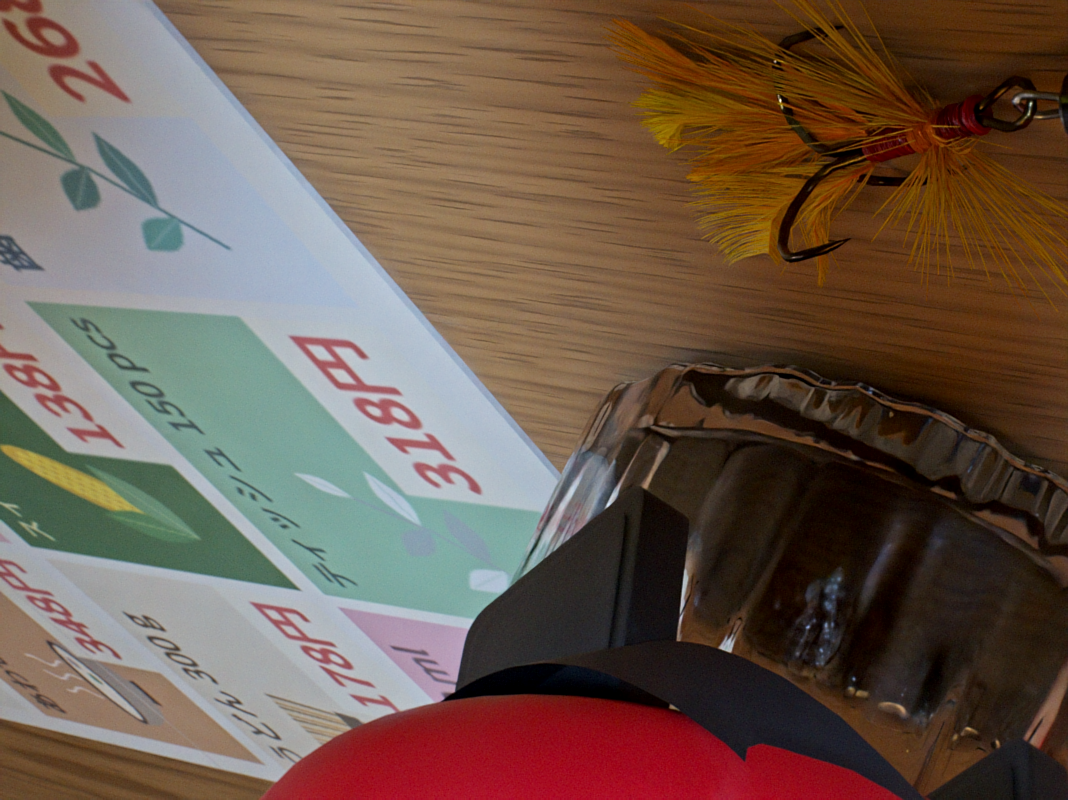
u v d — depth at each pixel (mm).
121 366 368
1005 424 276
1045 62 221
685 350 293
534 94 261
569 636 165
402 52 265
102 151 312
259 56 278
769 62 233
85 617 482
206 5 274
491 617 177
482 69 261
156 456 393
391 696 443
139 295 344
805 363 284
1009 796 181
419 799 137
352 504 375
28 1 288
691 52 242
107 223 329
